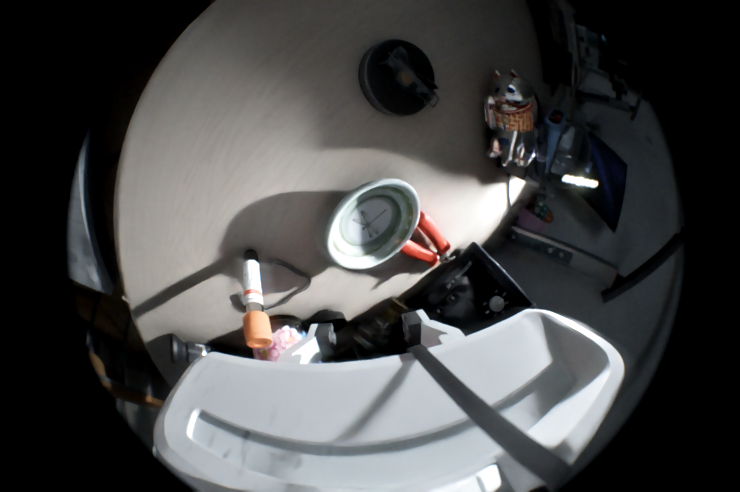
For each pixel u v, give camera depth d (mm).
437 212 227
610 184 249
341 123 100
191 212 75
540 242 400
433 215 226
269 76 57
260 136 78
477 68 103
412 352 63
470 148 179
